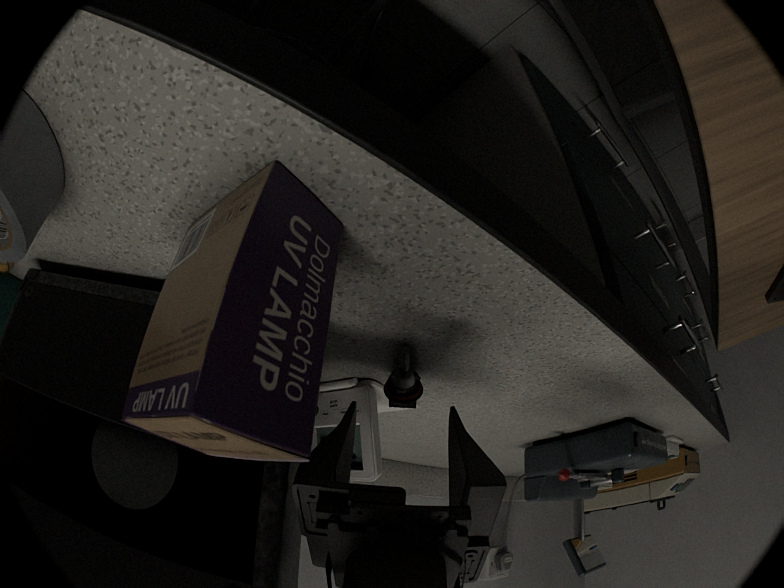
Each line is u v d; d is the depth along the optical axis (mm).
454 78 908
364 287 229
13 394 180
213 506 266
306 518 196
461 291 227
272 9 727
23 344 175
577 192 499
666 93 710
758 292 341
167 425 110
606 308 258
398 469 754
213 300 116
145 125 129
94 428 275
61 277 209
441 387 366
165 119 128
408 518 175
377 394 377
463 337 276
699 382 694
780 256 281
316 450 210
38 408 213
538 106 621
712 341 1040
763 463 722
